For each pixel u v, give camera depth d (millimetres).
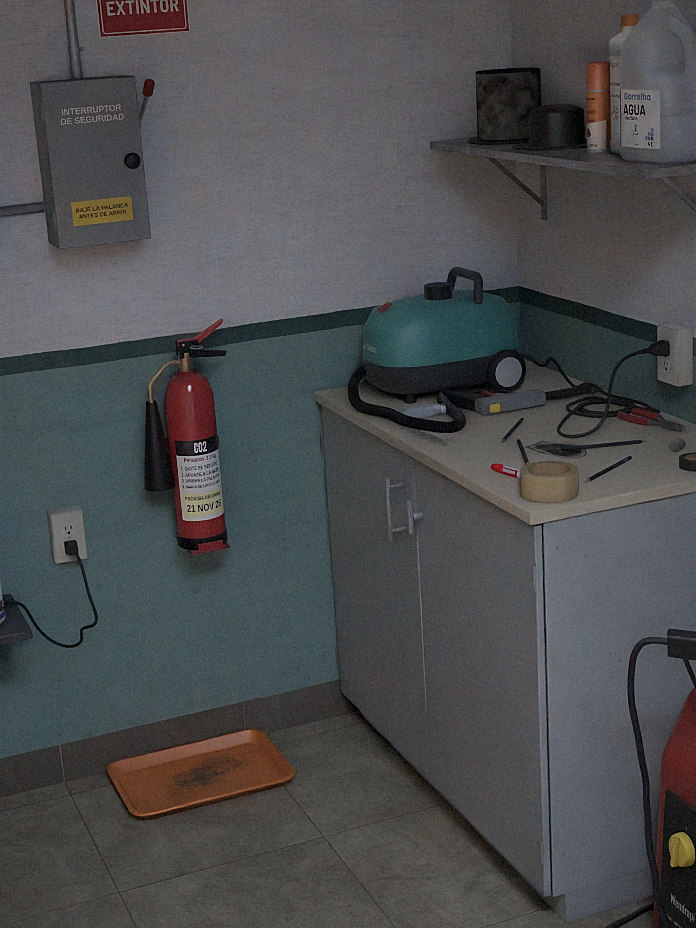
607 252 3339
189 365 3370
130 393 3429
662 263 3145
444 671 3166
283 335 3536
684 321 3106
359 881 3122
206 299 3442
